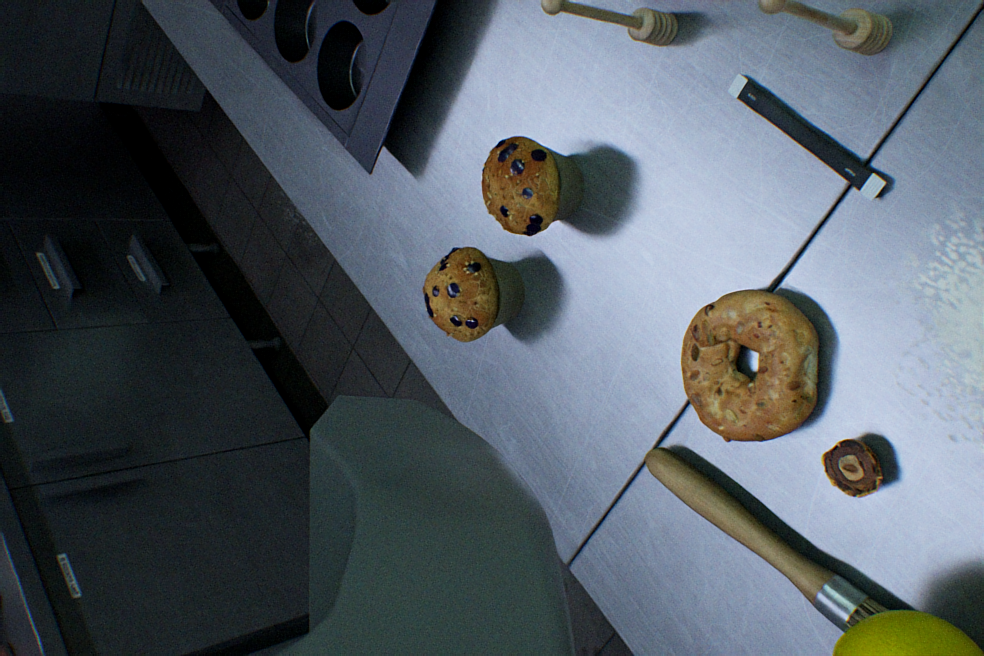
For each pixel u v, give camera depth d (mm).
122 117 3315
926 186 461
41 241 2473
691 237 565
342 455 95
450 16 713
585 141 622
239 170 2780
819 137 495
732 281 546
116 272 2503
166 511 1960
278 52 840
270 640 1890
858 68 482
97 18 2272
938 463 466
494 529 78
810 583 500
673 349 580
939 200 457
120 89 2441
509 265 676
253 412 2304
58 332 2237
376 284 807
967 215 448
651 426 597
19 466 1894
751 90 522
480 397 717
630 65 590
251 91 943
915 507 476
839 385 502
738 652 560
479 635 64
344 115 771
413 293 770
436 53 728
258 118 936
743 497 550
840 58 489
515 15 662
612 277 613
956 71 447
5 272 2322
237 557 1945
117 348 2279
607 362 621
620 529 622
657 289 586
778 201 521
